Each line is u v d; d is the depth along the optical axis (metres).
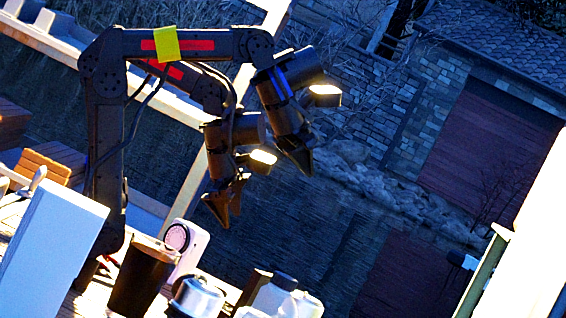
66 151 4.716
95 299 2.715
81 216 2.223
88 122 3.139
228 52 2.688
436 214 29.311
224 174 3.089
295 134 2.732
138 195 4.882
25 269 2.226
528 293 2.910
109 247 2.694
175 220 3.216
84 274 2.705
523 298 2.934
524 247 3.184
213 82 3.073
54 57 4.330
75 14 31.234
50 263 2.227
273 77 2.694
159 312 2.872
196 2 29.176
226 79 3.070
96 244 2.690
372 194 28.451
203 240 3.194
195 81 3.087
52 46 4.331
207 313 2.588
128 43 2.666
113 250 2.704
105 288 2.847
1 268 2.236
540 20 48.020
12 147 4.764
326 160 29.133
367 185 28.688
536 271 2.938
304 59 2.703
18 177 4.354
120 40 2.648
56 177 4.364
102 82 2.661
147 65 3.111
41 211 2.220
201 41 2.681
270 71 2.708
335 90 2.766
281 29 4.814
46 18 4.406
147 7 29.325
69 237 2.225
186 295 2.588
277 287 2.306
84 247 2.227
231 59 2.696
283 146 2.785
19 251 2.224
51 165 4.363
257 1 4.305
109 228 2.693
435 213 29.318
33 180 3.378
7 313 2.231
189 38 2.677
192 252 3.185
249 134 3.050
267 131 29.654
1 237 2.842
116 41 2.647
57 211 2.221
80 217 2.223
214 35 2.681
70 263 2.228
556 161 3.310
